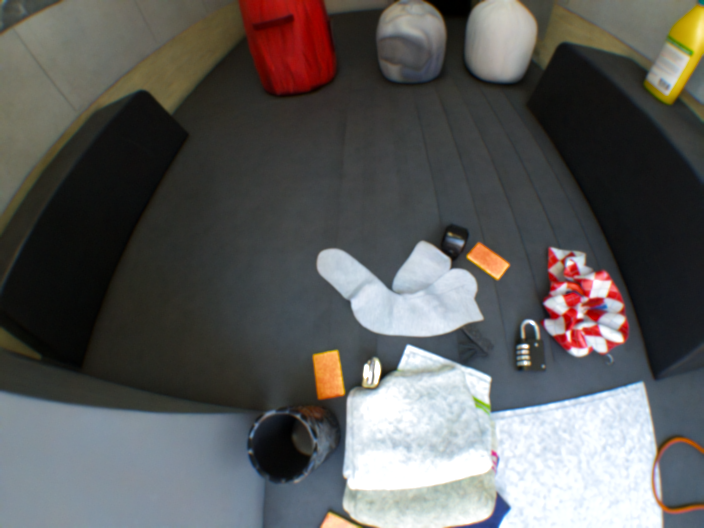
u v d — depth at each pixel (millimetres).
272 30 710
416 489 293
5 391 75
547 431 349
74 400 126
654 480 258
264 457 283
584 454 318
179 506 185
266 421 298
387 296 497
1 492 54
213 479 245
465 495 258
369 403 368
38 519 67
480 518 236
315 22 740
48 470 86
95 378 449
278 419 331
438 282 497
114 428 143
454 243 488
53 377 217
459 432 308
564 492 297
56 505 82
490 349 415
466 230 489
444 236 499
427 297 461
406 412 355
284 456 328
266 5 638
